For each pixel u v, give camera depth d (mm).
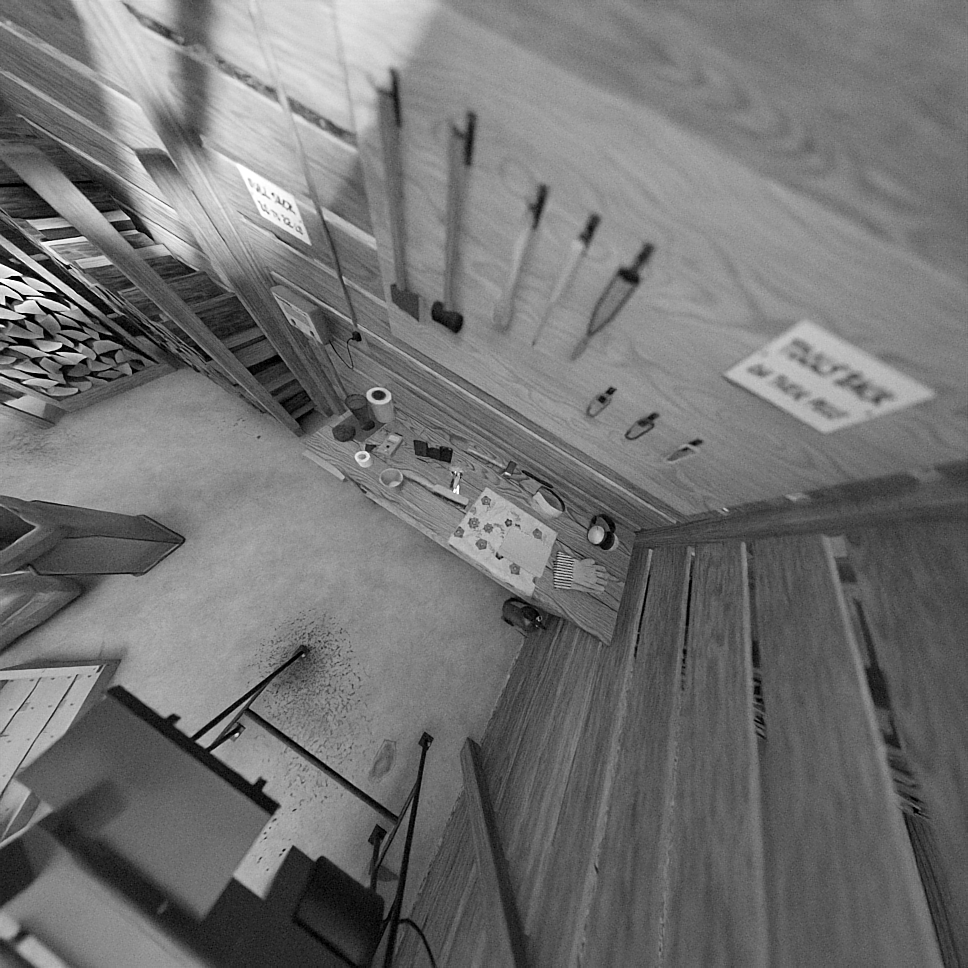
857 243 294
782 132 274
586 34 288
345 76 422
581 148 344
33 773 505
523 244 433
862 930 302
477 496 938
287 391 1558
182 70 554
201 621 1194
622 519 1052
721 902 394
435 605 1469
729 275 364
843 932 310
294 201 662
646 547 1023
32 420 1342
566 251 440
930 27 210
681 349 465
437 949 755
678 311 425
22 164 564
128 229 1163
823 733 407
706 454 604
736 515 712
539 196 402
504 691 1297
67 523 950
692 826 467
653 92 294
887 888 304
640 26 269
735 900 385
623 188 352
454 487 913
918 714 351
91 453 1398
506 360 697
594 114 318
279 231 783
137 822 508
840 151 266
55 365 1313
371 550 1522
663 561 911
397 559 1534
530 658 1284
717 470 623
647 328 467
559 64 311
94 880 458
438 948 754
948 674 350
